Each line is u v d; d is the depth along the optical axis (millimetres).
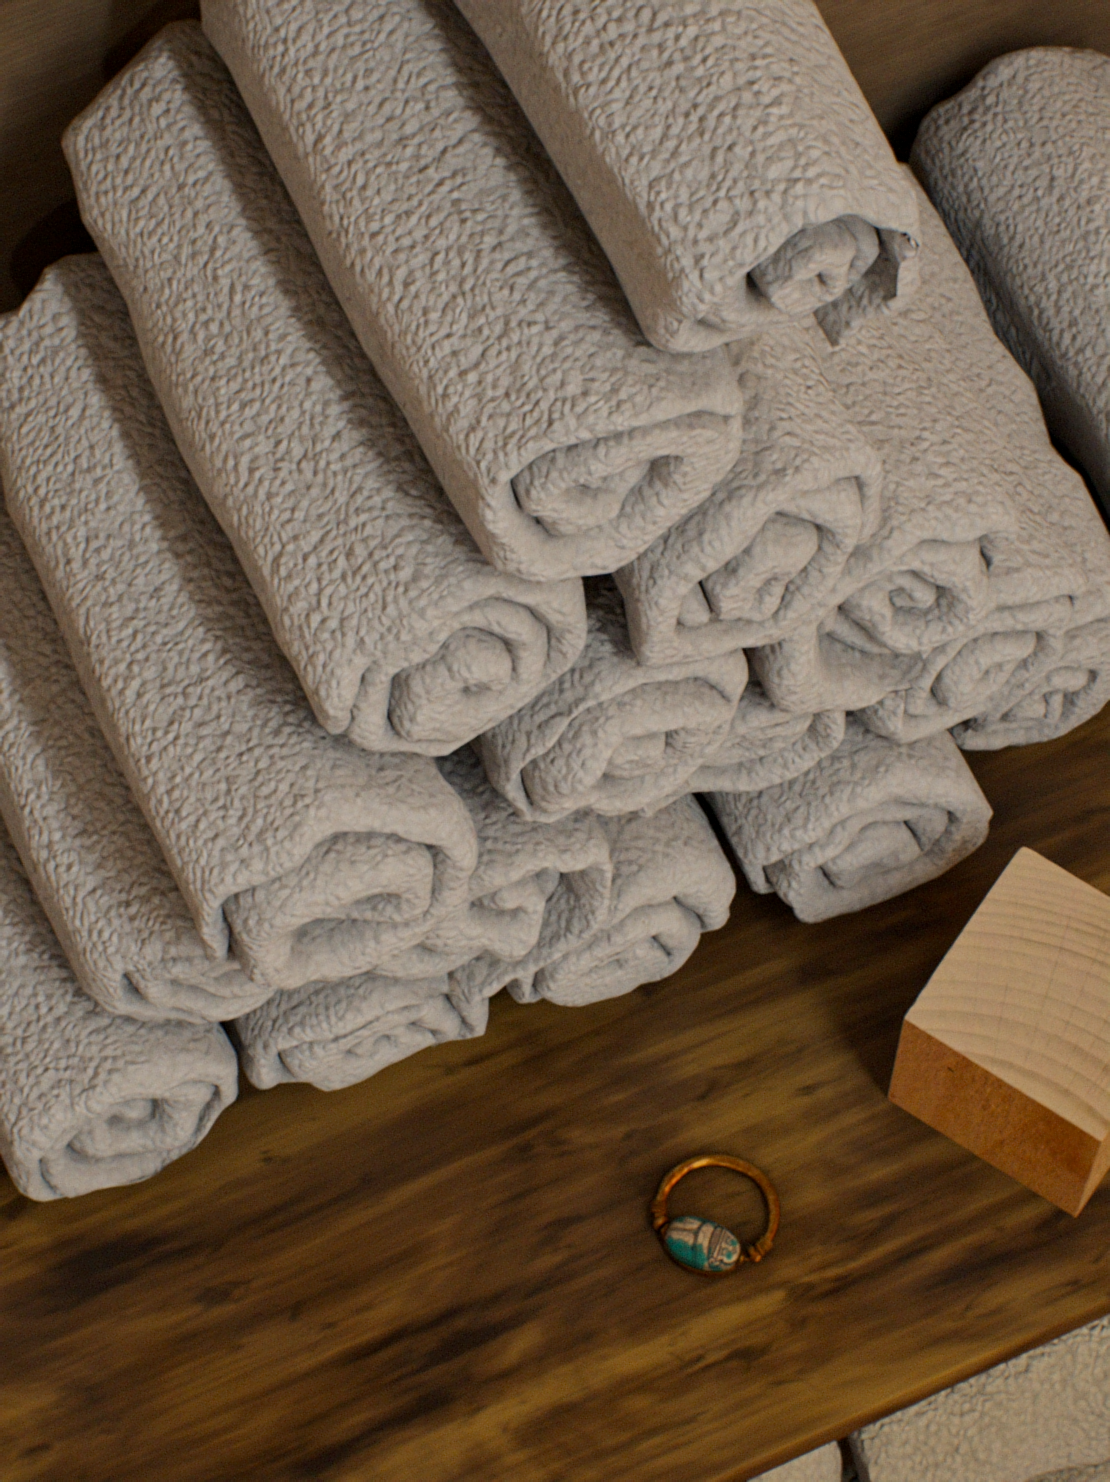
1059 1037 917
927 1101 950
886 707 919
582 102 731
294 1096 964
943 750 947
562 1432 932
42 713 895
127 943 877
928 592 872
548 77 738
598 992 952
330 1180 955
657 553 803
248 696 835
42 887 904
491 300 759
